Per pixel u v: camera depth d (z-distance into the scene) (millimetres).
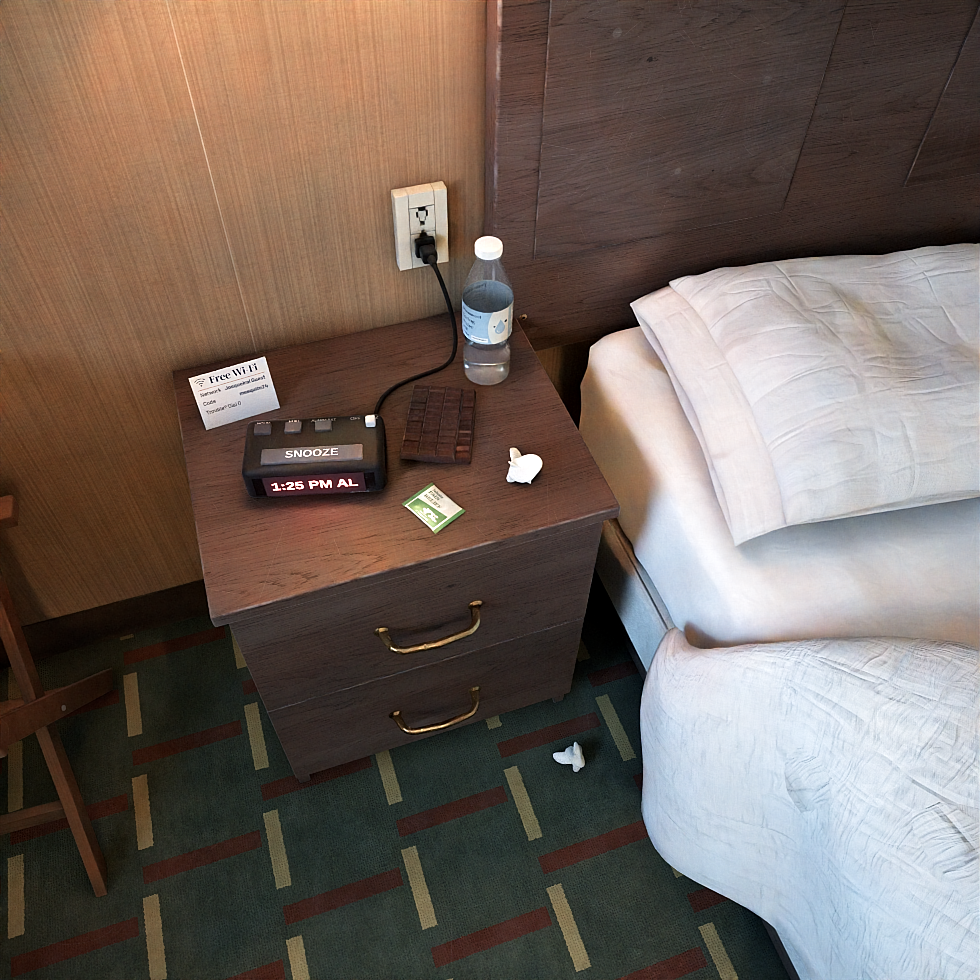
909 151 1284
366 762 1462
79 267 1043
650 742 1157
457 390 1152
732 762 998
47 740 1239
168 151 974
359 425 1058
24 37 842
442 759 1467
